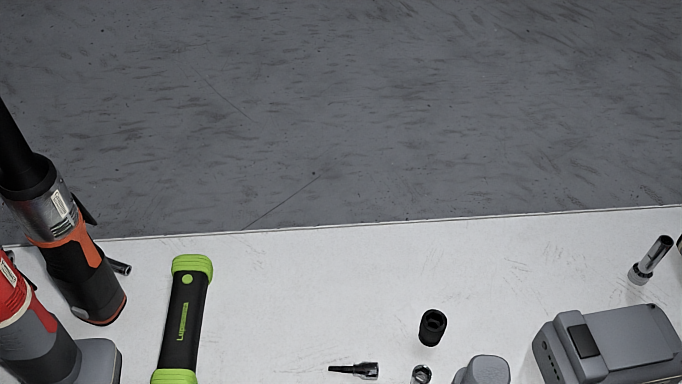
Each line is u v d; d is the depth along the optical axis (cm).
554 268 72.8
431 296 70.1
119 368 63.3
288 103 232.7
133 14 262.3
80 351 61.2
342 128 225.7
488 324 68.2
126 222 198.0
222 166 213.2
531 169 216.3
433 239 74.8
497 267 72.7
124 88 235.0
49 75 238.2
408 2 273.0
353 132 224.6
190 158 214.9
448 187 210.4
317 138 222.3
